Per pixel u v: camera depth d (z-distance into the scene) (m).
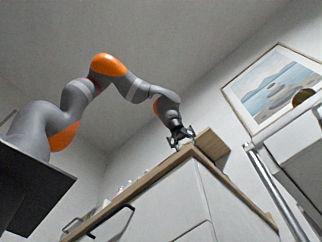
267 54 1.756
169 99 1.238
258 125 1.336
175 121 1.195
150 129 2.374
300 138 0.549
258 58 1.787
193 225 0.526
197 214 0.538
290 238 0.859
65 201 1.898
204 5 2.043
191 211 0.557
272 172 0.559
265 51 1.824
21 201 0.717
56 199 0.751
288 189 0.579
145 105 2.453
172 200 0.629
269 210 0.981
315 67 1.323
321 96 0.591
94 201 2.134
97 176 2.370
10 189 0.668
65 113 1.067
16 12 1.986
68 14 2.016
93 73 1.249
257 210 0.840
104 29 2.087
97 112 2.460
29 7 1.974
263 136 0.638
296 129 0.574
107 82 1.295
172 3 2.021
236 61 2.047
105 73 1.225
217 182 0.722
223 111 1.687
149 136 2.282
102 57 1.215
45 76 2.253
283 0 2.060
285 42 1.713
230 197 0.728
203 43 2.193
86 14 2.023
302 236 0.425
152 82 2.341
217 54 2.248
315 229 0.718
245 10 2.080
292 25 1.798
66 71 2.242
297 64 1.446
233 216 0.643
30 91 2.313
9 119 1.978
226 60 2.198
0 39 2.077
